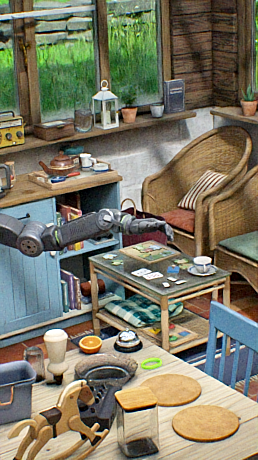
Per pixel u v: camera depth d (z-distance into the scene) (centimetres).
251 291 553.5
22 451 242.0
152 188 568.2
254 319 515.5
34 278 493.4
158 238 525.1
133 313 482.1
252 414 270.5
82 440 254.8
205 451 252.9
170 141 576.9
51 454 254.5
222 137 589.1
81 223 294.9
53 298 502.6
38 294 497.2
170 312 487.3
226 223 525.2
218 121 588.8
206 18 570.3
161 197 573.5
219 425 263.1
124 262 532.7
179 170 586.5
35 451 238.9
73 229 296.5
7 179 473.6
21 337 499.7
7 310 488.4
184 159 579.7
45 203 485.4
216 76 581.1
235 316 296.6
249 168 573.9
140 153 565.9
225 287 461.5
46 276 497.4
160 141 572.4
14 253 482.6
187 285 566.4
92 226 292.8
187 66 570.7
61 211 504.0
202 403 277.8
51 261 496.2
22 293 491.2
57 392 287.8
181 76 569.8
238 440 257.5
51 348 285.8
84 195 540.5
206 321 482.3
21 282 489.3
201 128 588.6
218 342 488.4
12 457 253.8
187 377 291.2
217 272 465.5
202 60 576.3
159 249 494.8
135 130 559.7
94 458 251.8
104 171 503.0
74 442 259.9
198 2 564.0
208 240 542.0
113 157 555.6
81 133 520.5
